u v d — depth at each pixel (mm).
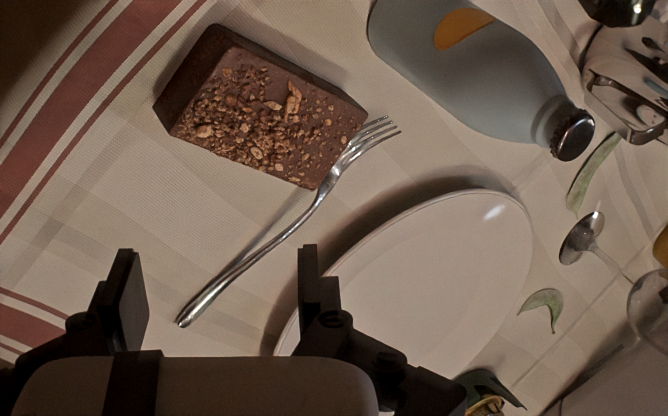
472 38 386
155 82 384
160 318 470
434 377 207
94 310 233
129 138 392
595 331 921
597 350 966
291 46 424
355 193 517
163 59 380
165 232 439
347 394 180
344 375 188
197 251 461
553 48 562
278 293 524
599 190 721
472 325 684
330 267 509
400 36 420
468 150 564
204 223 453
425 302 625
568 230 725
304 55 433
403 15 421
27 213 373
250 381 183
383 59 448
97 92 364
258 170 457
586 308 859
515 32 389
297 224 474
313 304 228
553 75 373
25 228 377
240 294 503
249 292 507
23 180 360
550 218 690
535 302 750
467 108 384
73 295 421
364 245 515
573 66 589
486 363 777
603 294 869
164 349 484
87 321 219
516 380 852
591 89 574
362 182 515
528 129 366
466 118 390
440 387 203
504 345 778
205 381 182
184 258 458
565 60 579
